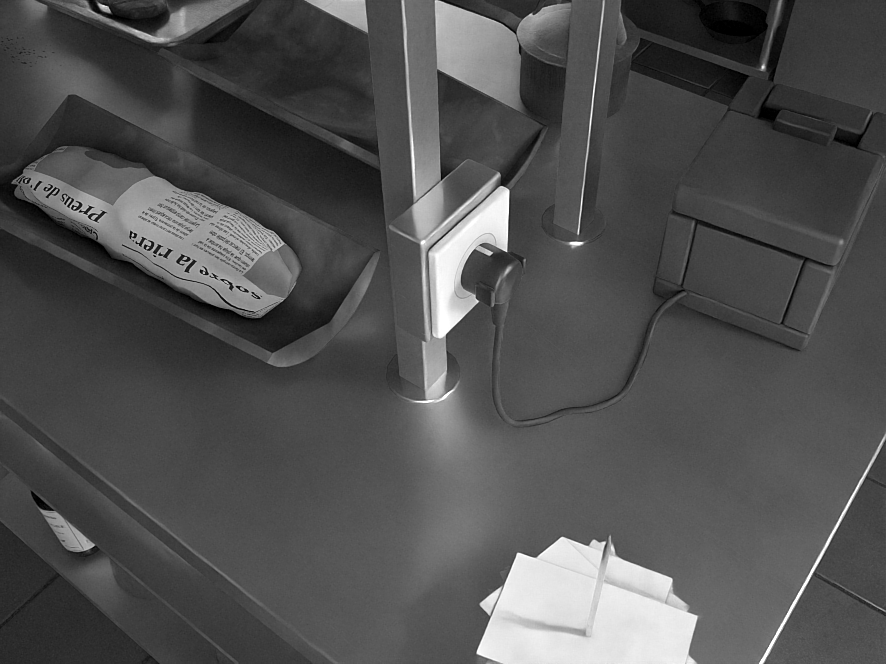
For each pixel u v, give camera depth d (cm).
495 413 76.6
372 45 55.6
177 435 75.9
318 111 103.6
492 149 97.0
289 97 105.5
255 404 77.8
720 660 62.2
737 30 241.5
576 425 75.5
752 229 74.3
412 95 56.7
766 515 69.5
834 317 82.7
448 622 64.6
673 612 60.8
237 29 112.1
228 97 108.3
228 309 82.8
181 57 103.5
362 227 92.4
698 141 100.4
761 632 63.4
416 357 75.3
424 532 69.3
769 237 73.9
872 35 203.5
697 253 79.0
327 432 75.7
